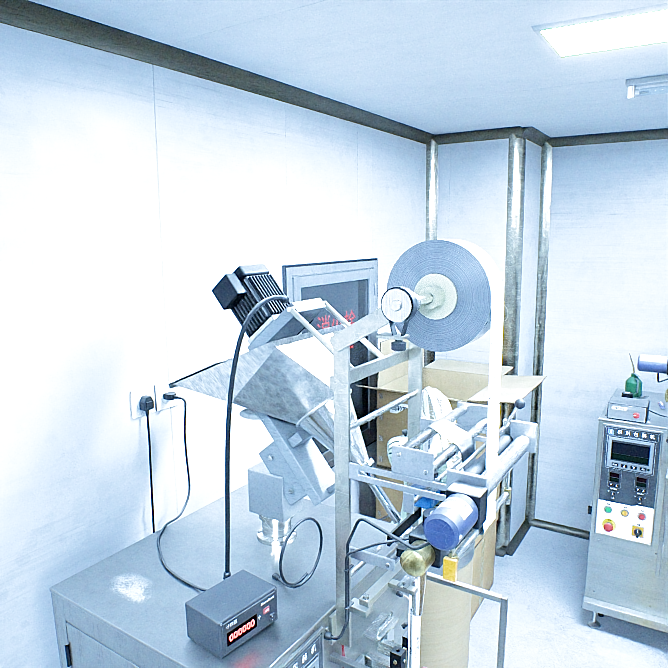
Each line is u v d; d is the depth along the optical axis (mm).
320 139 2387
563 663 2481
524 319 3292
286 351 1318
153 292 1734
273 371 1335
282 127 2176
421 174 3215
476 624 2761
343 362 1173
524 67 1904
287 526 1560
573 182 3315
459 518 947
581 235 3332
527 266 3260
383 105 2472
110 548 1670
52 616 1524
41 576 1491
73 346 1525
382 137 2818
